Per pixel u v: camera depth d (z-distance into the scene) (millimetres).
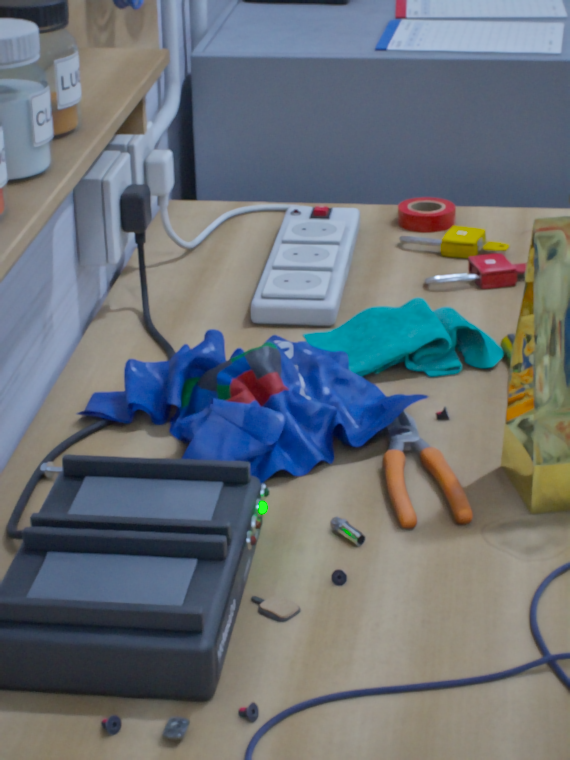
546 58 1835
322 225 1699
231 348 1493
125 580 1045
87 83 1295
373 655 1046
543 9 2047
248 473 1160
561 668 1022
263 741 968
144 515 1120
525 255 1694
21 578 1055
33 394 1395
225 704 1002
